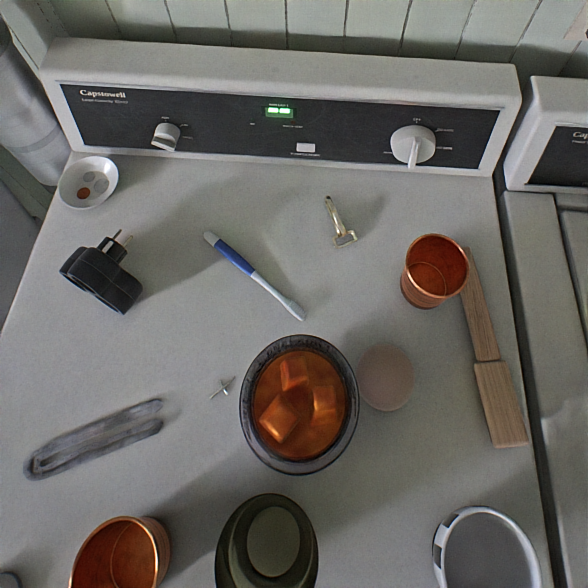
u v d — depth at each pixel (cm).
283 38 81.8
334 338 69.1
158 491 59.2
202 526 57.5
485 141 77.7
